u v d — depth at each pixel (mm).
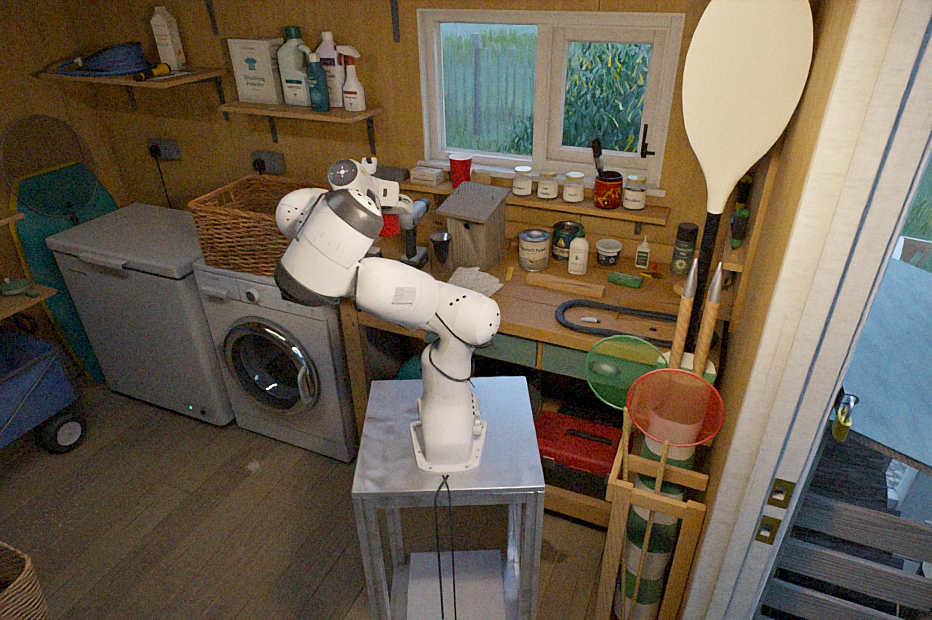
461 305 1183
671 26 1815
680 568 1407
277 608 1961
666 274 2039
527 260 2056
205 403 2628
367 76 2255
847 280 860
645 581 1679
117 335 2648
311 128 2471
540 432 2136
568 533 2201
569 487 2121
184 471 2493
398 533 1850
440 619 1661
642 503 1359
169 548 2167
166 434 2691
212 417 2659
